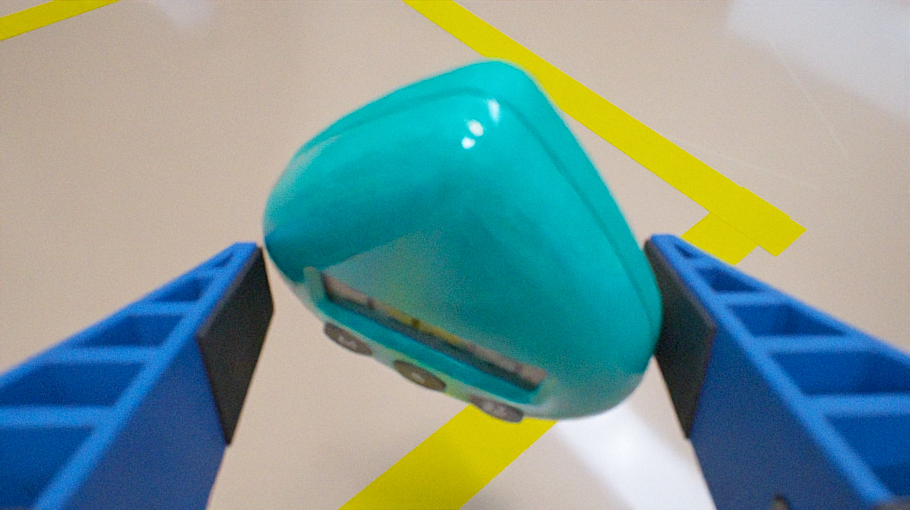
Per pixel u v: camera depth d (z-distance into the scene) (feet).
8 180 1.207
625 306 0.274
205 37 1.515
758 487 0.239
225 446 0.312
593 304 0.260
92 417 0.220
